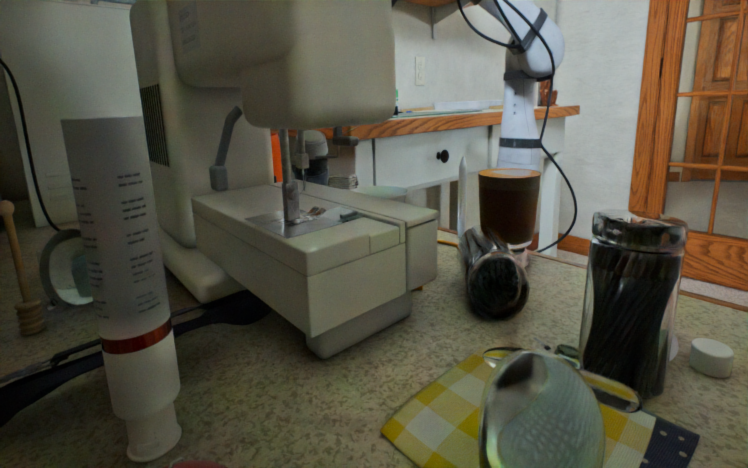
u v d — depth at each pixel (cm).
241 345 36.0
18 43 73.1
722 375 29.2
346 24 29.7
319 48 28.5
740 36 209.8
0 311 44.5
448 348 34.2
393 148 105.3
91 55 80.6
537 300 41.7
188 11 39.4
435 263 38.4
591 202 279.1
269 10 27.4
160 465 24.1
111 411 28.7
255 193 49.4
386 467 23.3
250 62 31.9
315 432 26.0
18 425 27.7
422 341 35.4
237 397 29.5
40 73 75.7
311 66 28.3
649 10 235.9
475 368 31.2
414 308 41.2
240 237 37.9
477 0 77.4
